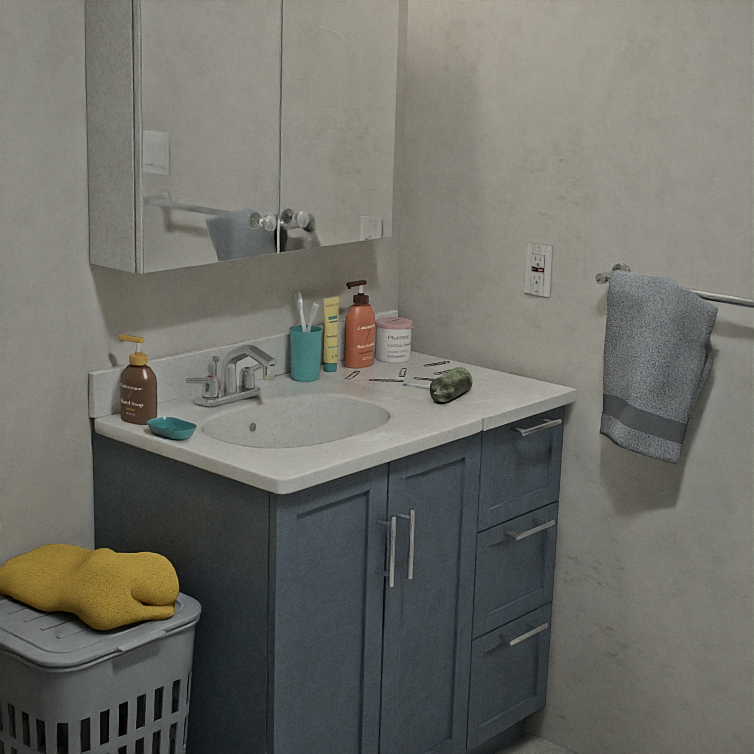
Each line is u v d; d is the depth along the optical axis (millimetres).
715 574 3019
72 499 2830
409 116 3350
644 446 2942
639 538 3129
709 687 3076
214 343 3039
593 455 3171
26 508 2750
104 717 2862
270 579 2562
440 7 3239
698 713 3105
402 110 3351
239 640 2646
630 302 2929
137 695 2526
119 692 2491
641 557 3134
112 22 2590
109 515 2843
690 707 3116
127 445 2767
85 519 2865
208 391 2918
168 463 2694
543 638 3278
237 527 2596
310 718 2712
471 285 3314
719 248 2886
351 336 3235
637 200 2991
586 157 3054
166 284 2909
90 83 2660
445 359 3366
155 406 2784
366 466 2649
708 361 2889
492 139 3206
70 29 2622
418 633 2922
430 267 3385
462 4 3198
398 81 3322
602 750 3293
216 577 2658
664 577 3104
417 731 2985
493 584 3096
